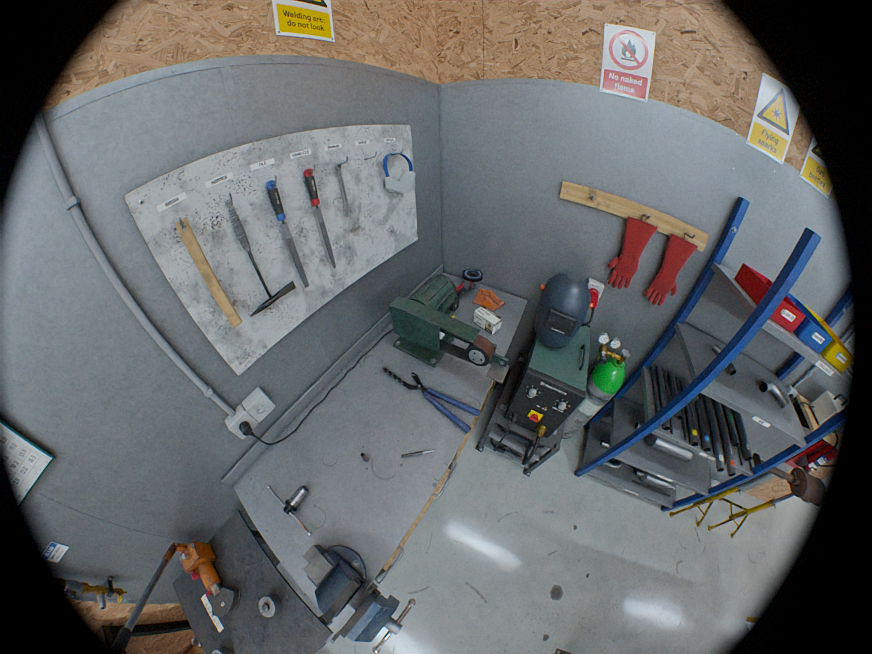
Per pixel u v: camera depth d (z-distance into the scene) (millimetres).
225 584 389
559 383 822
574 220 869
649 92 360
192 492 456
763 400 323
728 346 365
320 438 759
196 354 438
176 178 263
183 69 163
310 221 606
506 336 1077
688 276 619
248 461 645
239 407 584
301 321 710
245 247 467
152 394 339
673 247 591
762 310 235
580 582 761
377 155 706
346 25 360
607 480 1089
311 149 503
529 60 537
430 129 896
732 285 373
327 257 714
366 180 718
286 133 436
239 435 570
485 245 1244
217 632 251
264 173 429
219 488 554
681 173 448
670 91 304
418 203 1056
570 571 829
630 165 576
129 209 203
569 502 1145
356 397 886
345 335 955
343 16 334
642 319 879
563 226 919
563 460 1364
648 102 386
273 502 576
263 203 463
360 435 769
